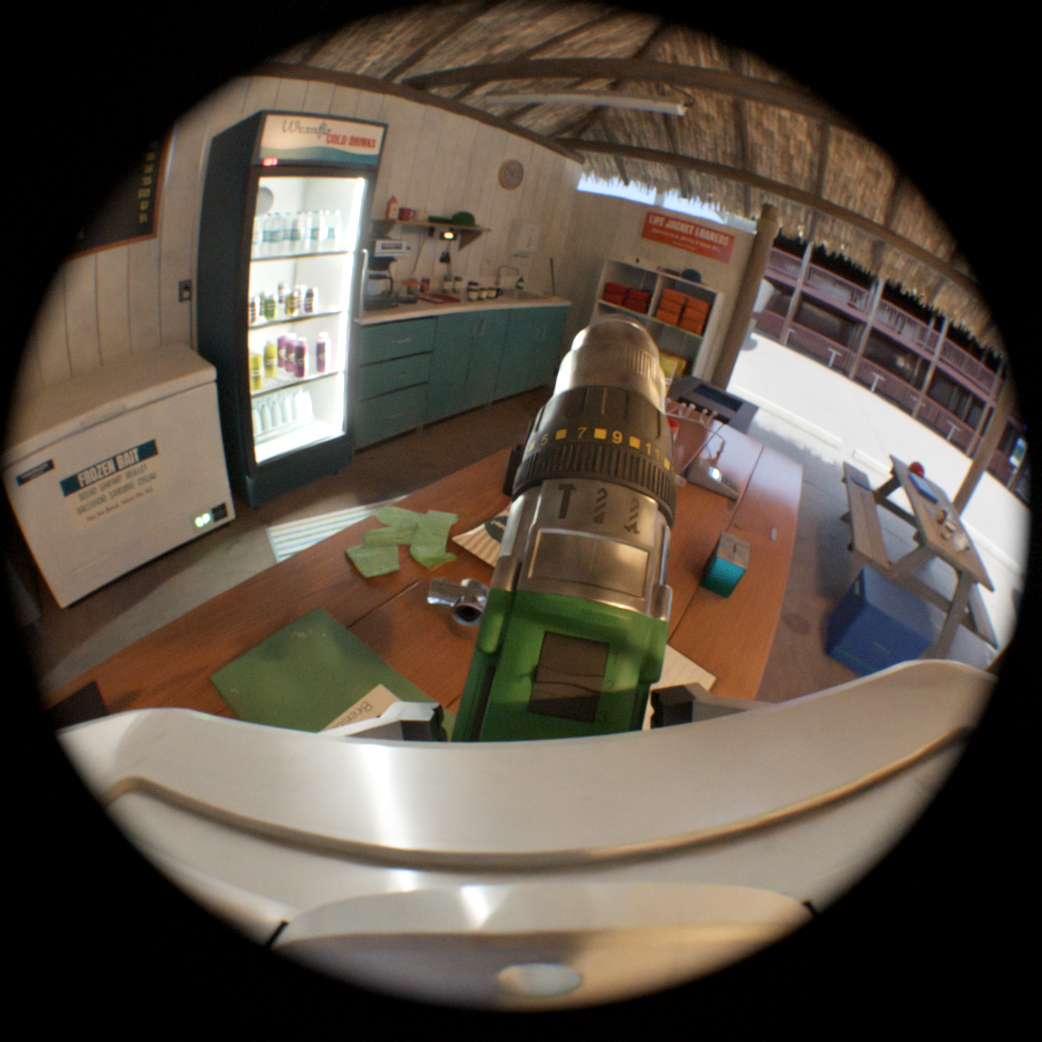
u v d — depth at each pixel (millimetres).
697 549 1007
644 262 3554
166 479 1578
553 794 58
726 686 684
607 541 124
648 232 3742
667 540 141
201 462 1712
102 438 1223
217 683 486
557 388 176
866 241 2815
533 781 63
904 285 2865
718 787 52
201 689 496
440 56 1965
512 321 3310
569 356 178
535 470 146
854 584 2006
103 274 1271
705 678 689
